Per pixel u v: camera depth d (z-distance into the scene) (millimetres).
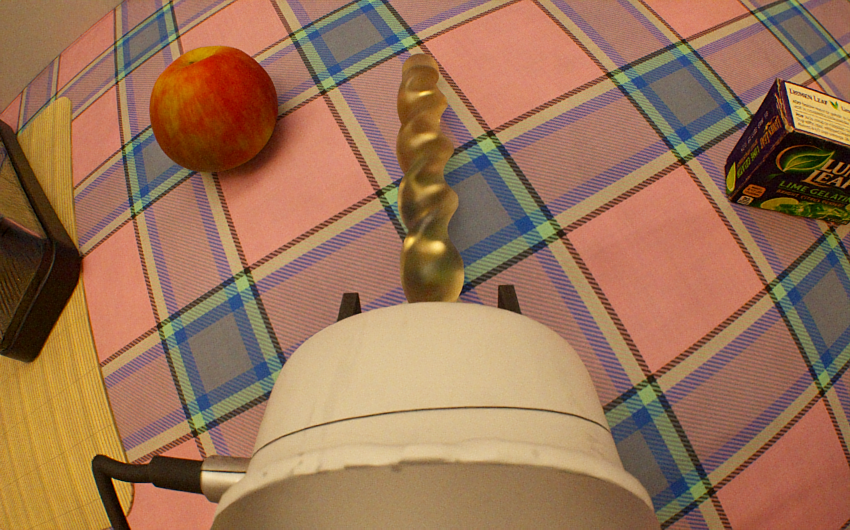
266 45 295
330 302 232
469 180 240
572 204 228
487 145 244
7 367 255
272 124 248
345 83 272
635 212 221
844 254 193
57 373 245
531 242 225
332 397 83
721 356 194
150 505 213
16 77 346
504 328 97
